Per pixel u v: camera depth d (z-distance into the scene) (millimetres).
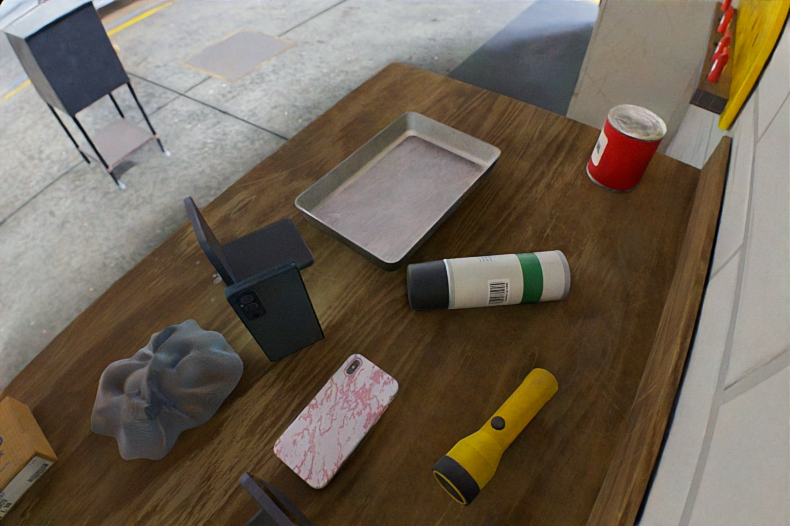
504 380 484
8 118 2563
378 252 596
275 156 736
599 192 664
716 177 571
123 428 424
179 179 2051
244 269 577
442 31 2939
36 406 469
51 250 1799
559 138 749
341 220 635
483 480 387
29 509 393
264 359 507
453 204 601
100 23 1556
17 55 1543
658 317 526
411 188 673
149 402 439
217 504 409
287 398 477
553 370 489
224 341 515
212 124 2324
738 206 474
